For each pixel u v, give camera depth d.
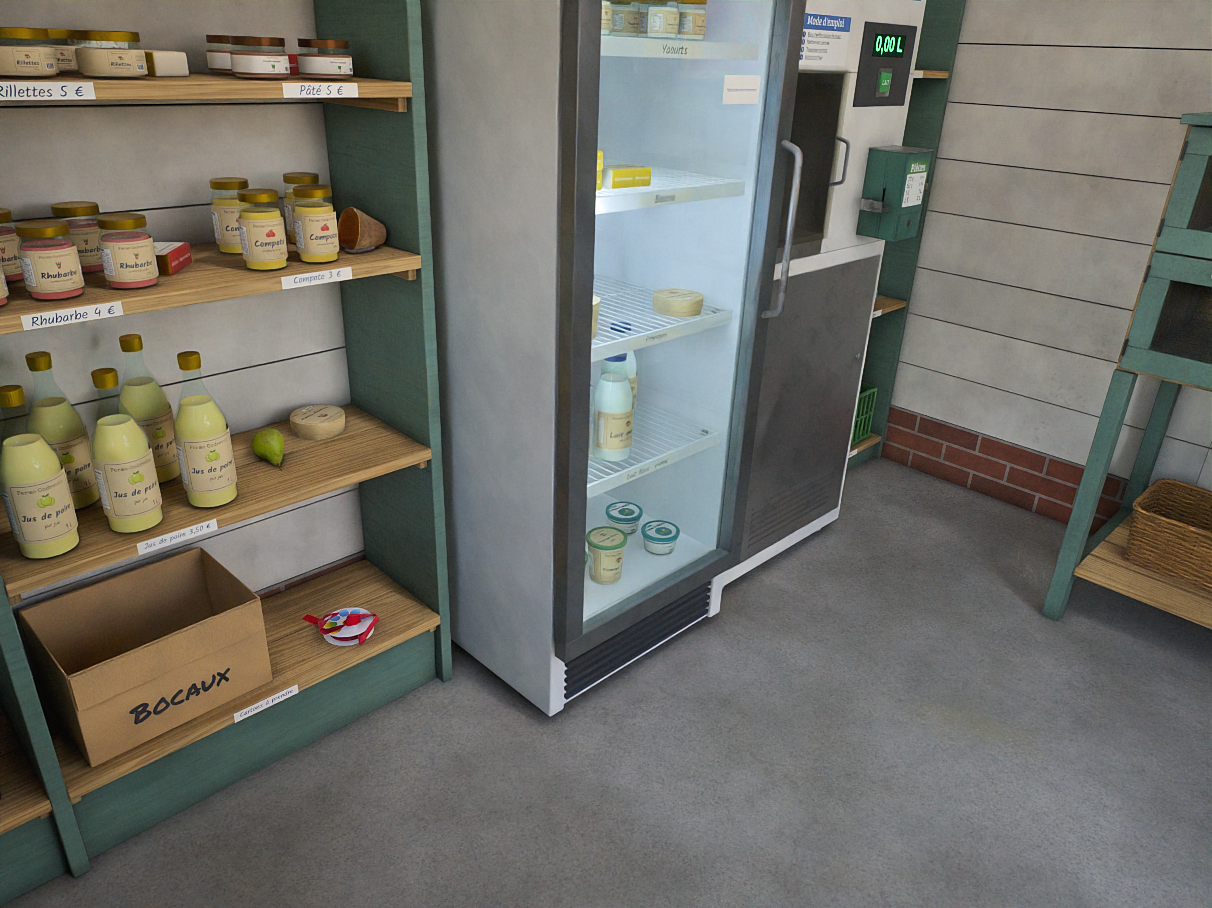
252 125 1.660
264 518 1.952
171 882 1.553
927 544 2.737
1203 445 2.542
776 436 2.336
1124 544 2.439
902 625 2.340
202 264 1.506
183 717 1.635
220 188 1.528
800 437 2.431
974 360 2.962
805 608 2.396
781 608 2.392
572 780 1.803
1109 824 1.750
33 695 1.395
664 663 2.159
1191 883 1.630
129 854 1.603
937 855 1.666
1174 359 1.999
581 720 1.965
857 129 2.134
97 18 1.433
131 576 1.740
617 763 1.851
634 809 1.740
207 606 1.886
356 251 1.617
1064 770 1.880
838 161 2.121
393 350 1.803
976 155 2.775
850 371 2.513
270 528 1.972
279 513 1.975
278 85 1.351
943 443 3.127
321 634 1.900
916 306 3.058
